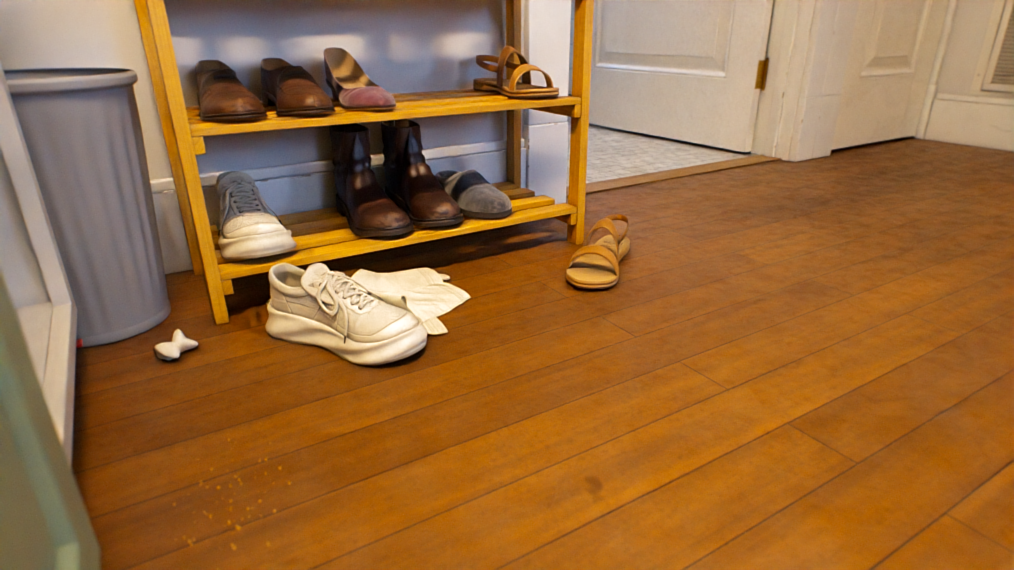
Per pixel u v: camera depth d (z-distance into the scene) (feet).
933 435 2.238
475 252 4.038
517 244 4.180
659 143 7.627
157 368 2.695
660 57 7.596
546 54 4.568
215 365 2.717
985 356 2.762
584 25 3.631
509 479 2.031
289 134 3.869
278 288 2.851
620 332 2.990
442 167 4.439
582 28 3.652
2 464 0.816
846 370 2.656
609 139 7.901
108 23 3.214
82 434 2.264
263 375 2.638
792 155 6.589
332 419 2.343
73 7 3.119
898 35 6.971
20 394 0.959
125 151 2.737
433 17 4.104
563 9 4.518
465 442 2.211
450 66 4.280
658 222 4.625
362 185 3.638
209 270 2.972
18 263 2.439
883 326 3.037
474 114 4.499
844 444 2.192
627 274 3.676
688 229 4.467
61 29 3.123
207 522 1.862
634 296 3.381
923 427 2.282
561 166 4.962
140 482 2.025
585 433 2.257
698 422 2.316
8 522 0.782
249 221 3.130
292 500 1.946
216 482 2.024
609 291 3.445
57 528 1.044
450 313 3.193
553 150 4.869
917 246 4.111
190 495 1.969
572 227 4.158
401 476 2.047
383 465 2.098
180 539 1.801
